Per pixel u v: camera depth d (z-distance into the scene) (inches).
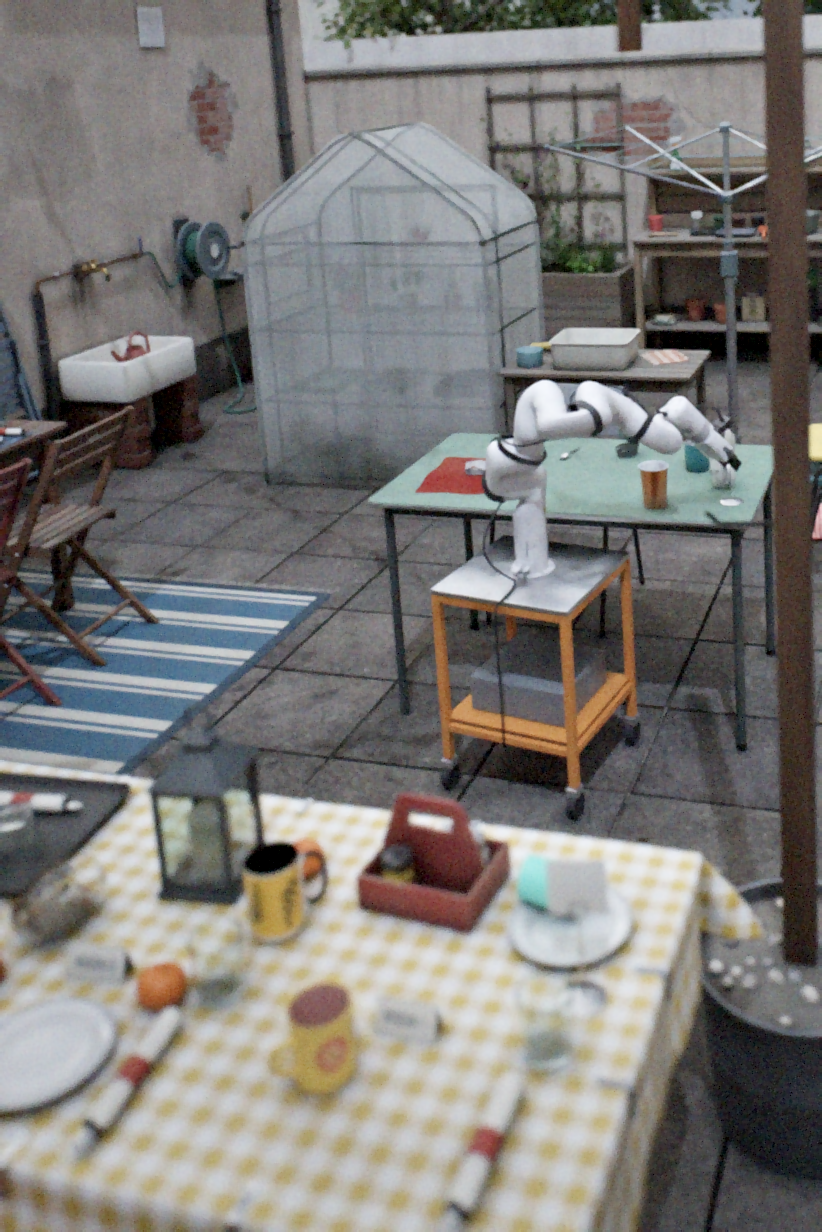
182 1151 59.66
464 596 133.19
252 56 330.02
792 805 89.85
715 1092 93.88
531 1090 62.25
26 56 249.97
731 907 80.37
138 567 206.02
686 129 329.95
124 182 279.61
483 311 224.01
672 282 339.09
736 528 137.05
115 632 181.92
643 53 330.47
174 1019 66.87
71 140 262.81
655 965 70.32
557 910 67.15
